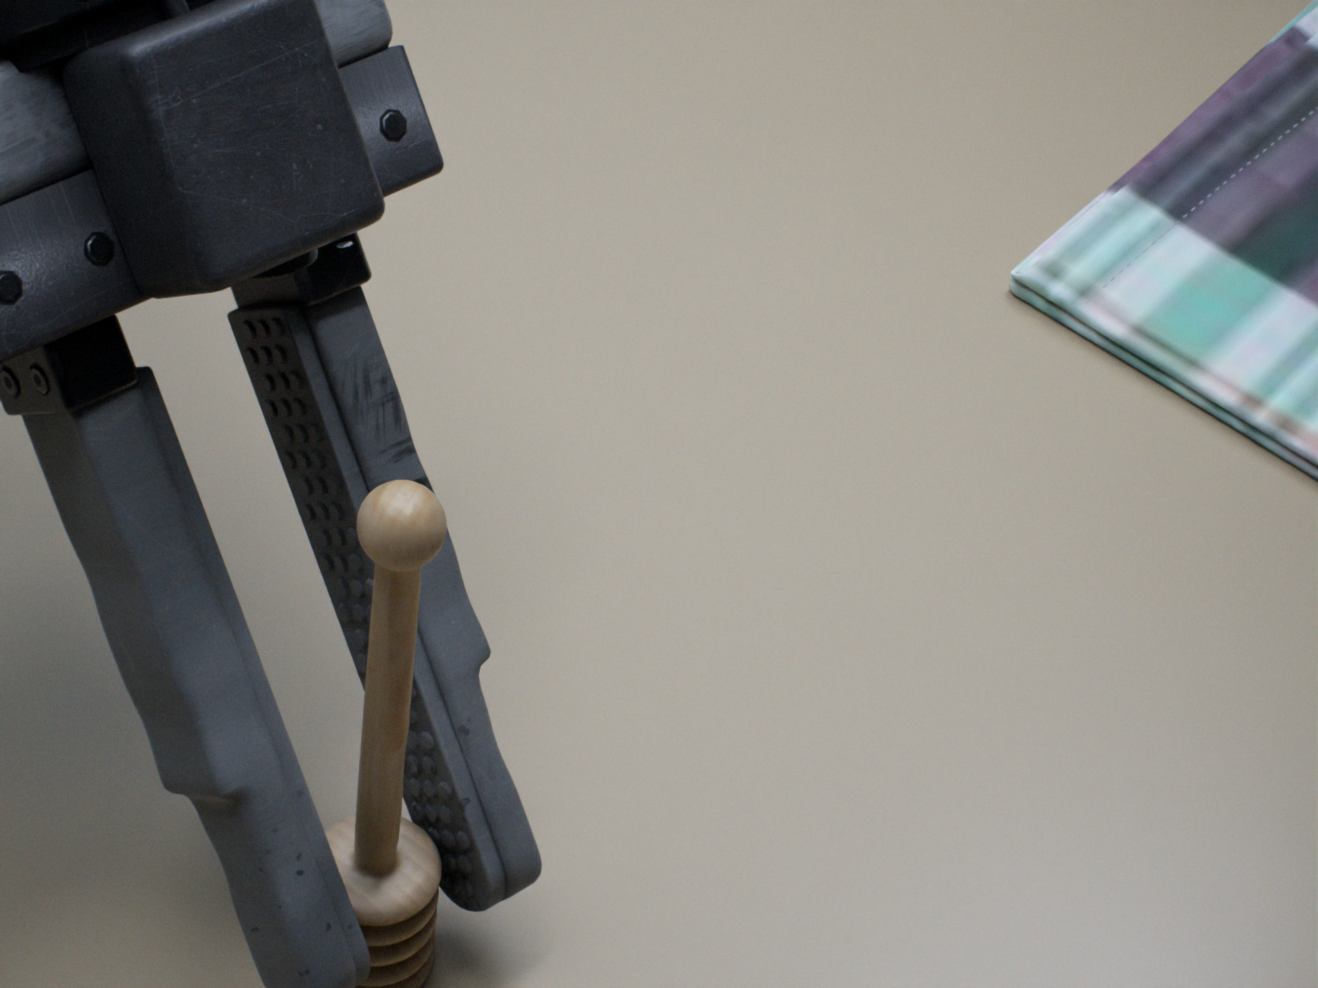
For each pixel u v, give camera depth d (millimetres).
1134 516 636
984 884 579
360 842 532
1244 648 617
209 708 511
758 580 618
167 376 637
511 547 618
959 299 668
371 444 527
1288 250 677
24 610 599
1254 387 652
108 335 500
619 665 603
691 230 674
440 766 537
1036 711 604
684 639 608
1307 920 580
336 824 544
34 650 594
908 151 694
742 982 562
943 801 589
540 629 606
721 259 670
